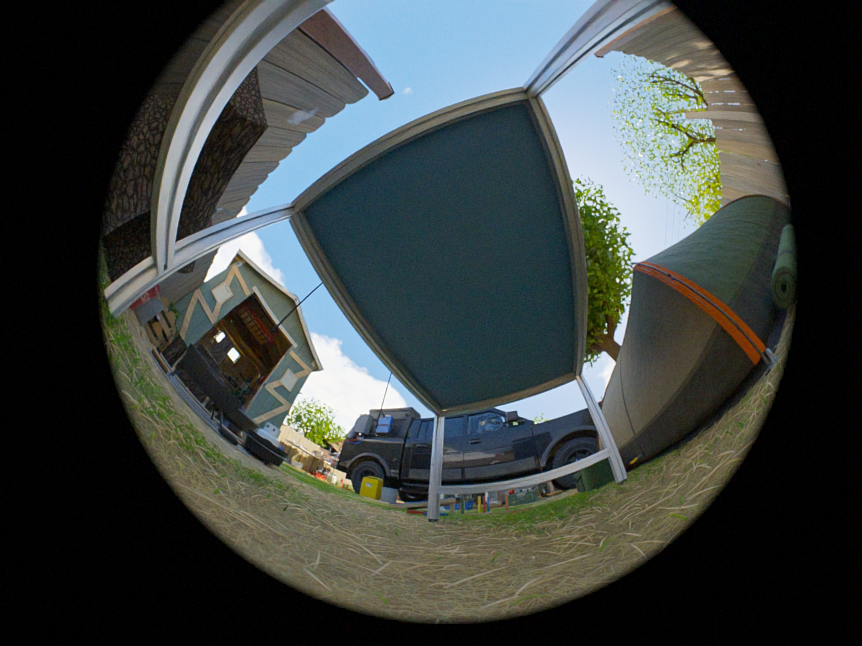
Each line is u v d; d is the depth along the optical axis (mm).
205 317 1274
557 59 207
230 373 2632
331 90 561
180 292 825
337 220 622
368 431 3212
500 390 1002
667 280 377
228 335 3001
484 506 747
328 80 481
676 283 330
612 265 6024
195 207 221
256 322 2624
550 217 598
